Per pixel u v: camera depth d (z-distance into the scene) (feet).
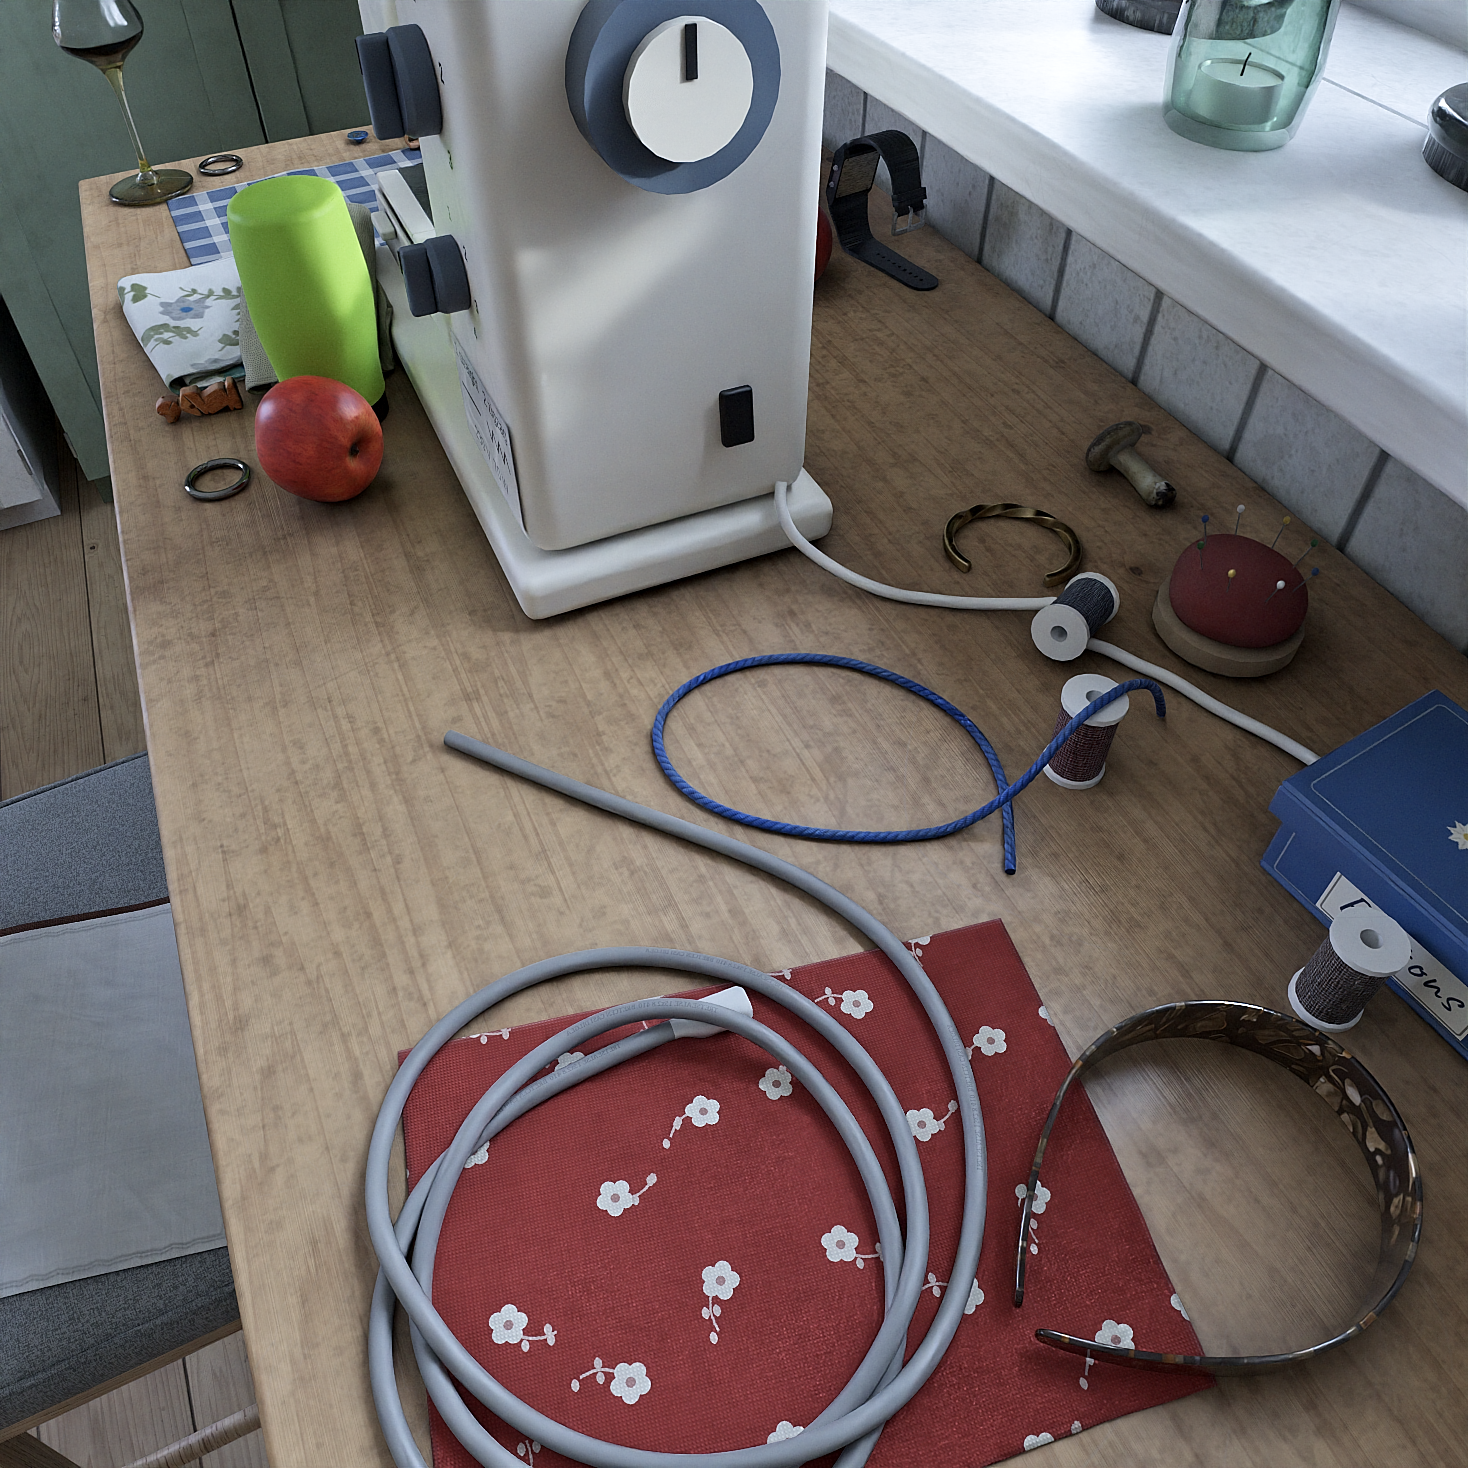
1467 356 1.214
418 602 1.919
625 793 1.648
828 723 1.739
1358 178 1.533
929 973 1.452
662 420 1.720
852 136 3.211
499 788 1.654
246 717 1.745
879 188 3.031
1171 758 1.695
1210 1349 1.156
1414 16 2.011
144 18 4.581
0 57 4.453
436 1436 1.101
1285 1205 1.255
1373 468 1.984
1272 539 2.042
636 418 1.698
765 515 1.921
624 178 1.362
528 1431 1.088
